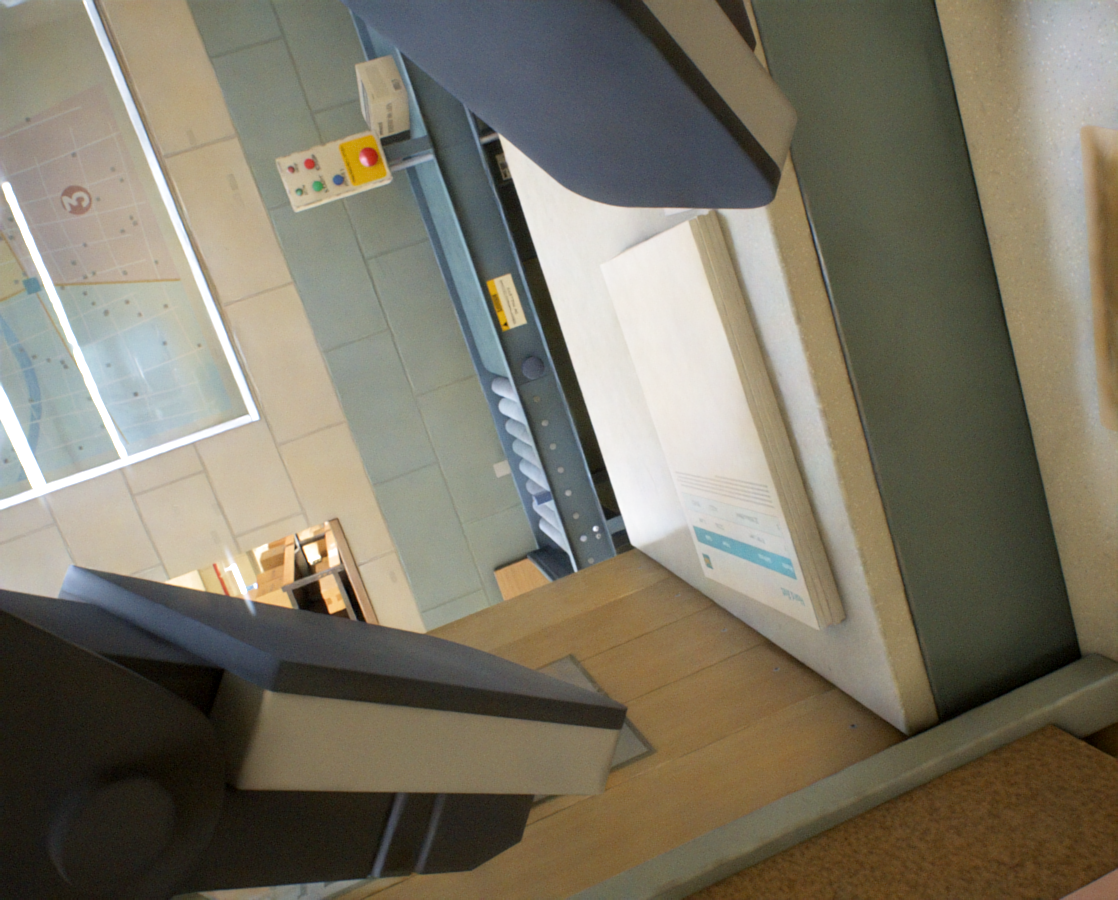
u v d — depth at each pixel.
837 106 0.580
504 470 2.918
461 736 0.064
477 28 0.072
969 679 0.660
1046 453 0.601
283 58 2.704
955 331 0.620
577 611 1.068
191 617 0.058
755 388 0.656
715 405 0.714
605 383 1.046
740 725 0.748
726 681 0.819
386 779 0.059
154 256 2.696
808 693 0.761
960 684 0.659
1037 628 0.667
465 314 2.821
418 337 2.898
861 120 0.585
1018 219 0.552
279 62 2.703
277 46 2.696
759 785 0.669
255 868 0.058
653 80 0.072
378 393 2.893
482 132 2.501
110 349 2.702
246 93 2.694
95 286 2.671
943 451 0.630
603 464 3.090
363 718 0.057
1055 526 0.618
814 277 0.592
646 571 1.117
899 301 0.608
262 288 2.775
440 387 2.934
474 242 2.340
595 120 0.081
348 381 2.867
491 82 0.080
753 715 0.756
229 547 2.853
